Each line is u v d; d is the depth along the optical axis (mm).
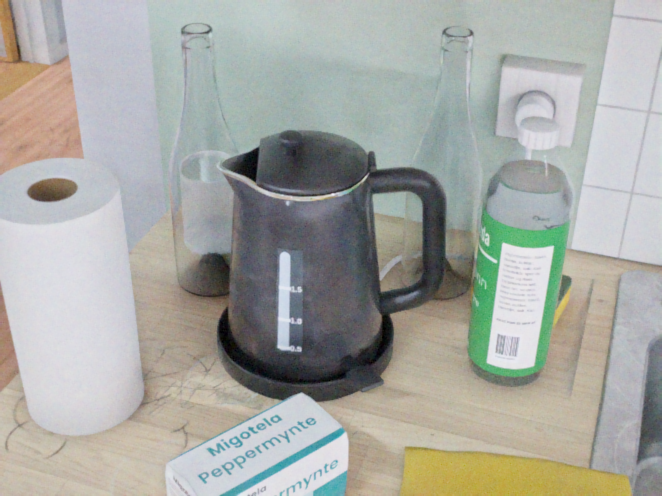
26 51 3875
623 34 1014
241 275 922
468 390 961
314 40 1138
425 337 1029
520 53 1065
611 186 1108
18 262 802
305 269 883
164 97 1249
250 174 939
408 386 965
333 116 1183
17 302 830
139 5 1191
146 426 915
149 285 1101
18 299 827
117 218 826
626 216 1121
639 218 1117
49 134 3381
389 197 1218
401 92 1136
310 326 911
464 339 1027
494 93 1099
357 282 912
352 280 906
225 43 1179
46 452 886
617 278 1121
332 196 856
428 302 1080
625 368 987
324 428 805
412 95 1134
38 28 3797
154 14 1190
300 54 1153
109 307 849
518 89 1050
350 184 863
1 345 2434
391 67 1124
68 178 838
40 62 3881
